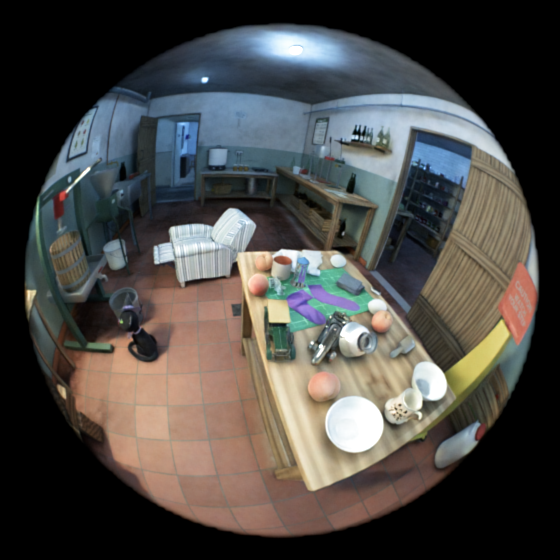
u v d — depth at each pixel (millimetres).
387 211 2276
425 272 3064
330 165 2957
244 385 1255
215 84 2332
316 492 693
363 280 987
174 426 914
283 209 4330
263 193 4430
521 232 595
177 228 1996
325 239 2785
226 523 399
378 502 541
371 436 371
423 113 1323
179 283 1961
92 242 1776
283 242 3011
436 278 1620
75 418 424
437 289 1604
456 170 2956
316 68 1499
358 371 568
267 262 878
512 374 628
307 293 833
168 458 726
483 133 662
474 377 539
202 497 565
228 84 2398
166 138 4294
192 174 7150
